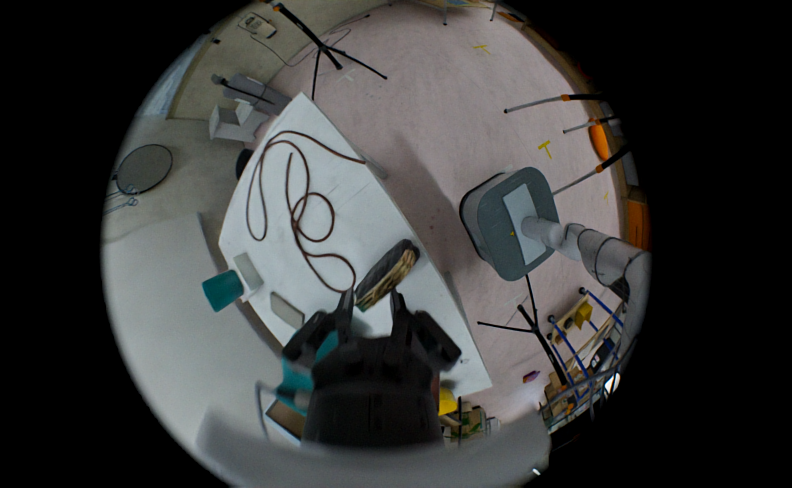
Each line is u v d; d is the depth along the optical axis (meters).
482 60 0.379
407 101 0.689
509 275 0.572
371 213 0.217
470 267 0.902
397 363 0.080
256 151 0.236
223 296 0.236
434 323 0.122
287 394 0.062
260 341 0.529
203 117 0.515
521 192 0.452
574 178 0.442
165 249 0.256
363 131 0.820
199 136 0.539
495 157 0.662
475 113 0.601
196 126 0.482
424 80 0.600
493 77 0.427
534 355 0.913
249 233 0.305
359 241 0.234
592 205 0.396
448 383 0.290
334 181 0.217
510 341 0.957
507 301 0.883
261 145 0.229
